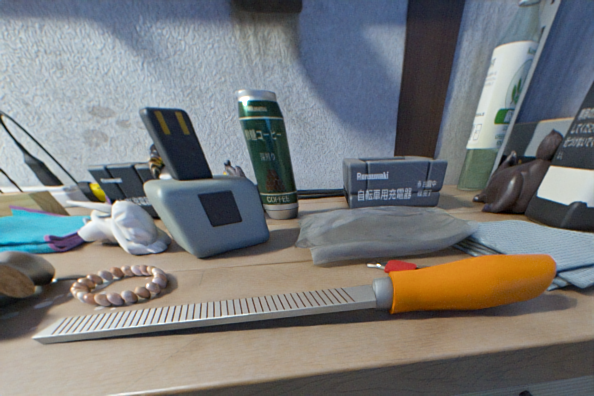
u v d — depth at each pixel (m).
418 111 0.394
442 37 0.337
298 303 0.109
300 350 0.102
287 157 0.244
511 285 0.103
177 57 0.318
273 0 0.266
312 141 0.405
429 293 0.105
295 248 0.204
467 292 0.104
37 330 0.118
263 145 0.227
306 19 0.310
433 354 0.098
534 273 0.102
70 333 0.106
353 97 0.372
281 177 0.250
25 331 0.117
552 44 0.361
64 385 0.089
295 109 0.373
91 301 0.130
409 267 0.159
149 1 0.284
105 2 0.280
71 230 0.229
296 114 0.377
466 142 0.440
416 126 0.408
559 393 0.222
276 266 0.174
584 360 0.122
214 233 0.181
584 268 0.137
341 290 0.115
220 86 0.343
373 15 0.316
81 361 0.099
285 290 0.145
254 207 0.190
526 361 0.113
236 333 0.112
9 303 0.132
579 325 0.111
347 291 0.114
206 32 0.306
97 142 0.367
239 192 0.177
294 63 0.337
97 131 0.358
